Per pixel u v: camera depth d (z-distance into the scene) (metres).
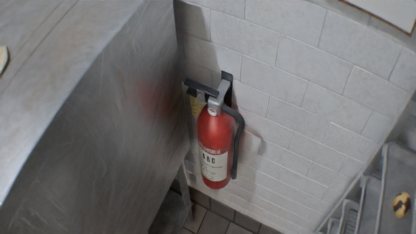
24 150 0.402
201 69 0.950
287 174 1.117
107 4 0.588
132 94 0.659
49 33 0.551
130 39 0.587
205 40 0.855
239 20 0.746
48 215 0.475
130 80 0.634
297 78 0.780
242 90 0.923
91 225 0.633
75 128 0.500
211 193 1.607
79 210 0.573
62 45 0.527
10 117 0.438
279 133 0.975
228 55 0.850
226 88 0.901
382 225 0.550
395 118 0.612
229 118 0.908
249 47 0.791
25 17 0.597
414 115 0.516
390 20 0.505
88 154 0.559
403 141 0.713
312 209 1.207
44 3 0.618
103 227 0.690
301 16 0.648
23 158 0.395
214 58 0.887
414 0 0.445
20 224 0.402
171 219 1.507
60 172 0.487
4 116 0.439
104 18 0.562
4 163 0.389
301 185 1.122
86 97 0.508
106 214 0.690
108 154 0.632
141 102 0.709
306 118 0.864
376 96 0.676
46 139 0.432
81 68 0.490
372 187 0.758
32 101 0.455
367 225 0.702
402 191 0.587
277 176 1.162
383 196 0.585
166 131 0.907
